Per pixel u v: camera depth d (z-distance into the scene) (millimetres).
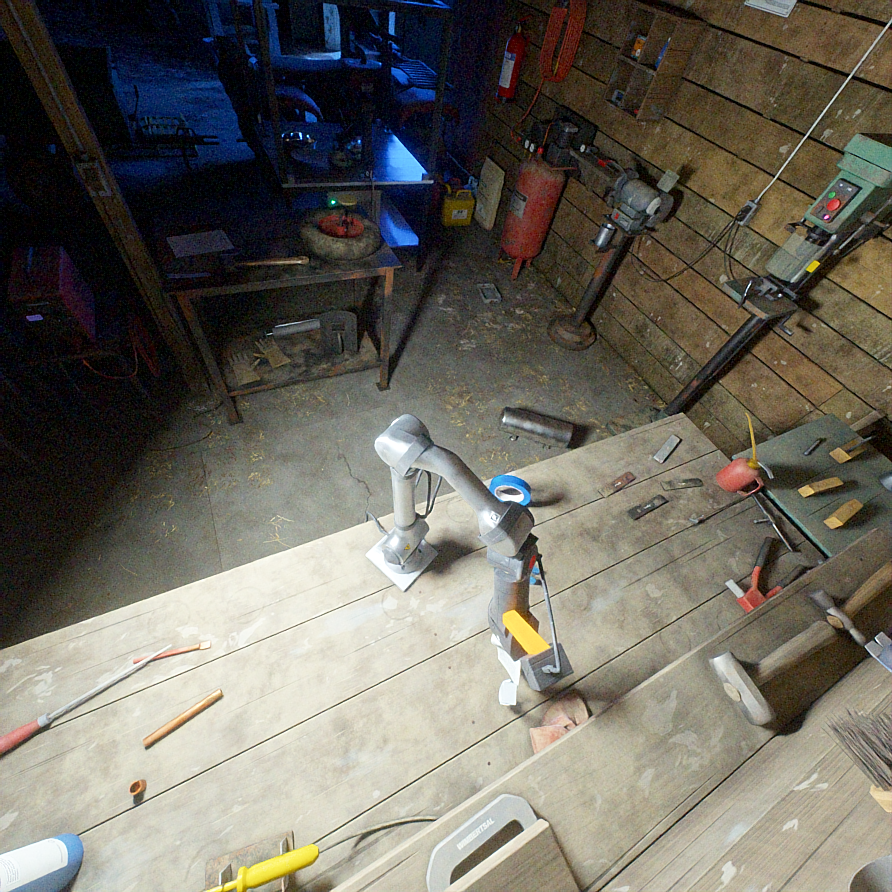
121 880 647
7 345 2024
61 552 1737
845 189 1422
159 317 1867
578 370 2961
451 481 615
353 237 1803
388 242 3164
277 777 747
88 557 1744
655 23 2111
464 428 2478
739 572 1143
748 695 631
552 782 561
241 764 750
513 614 695
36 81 1184
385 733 809
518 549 612
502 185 3684
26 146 2785
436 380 2683
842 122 1741
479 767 800
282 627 892
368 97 2385
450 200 3741
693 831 522
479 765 801
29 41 1118
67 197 3020
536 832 354
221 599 906
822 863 382
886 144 1321
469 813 529
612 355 3126
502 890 329
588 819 543
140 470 2009
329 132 3041
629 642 984
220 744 762
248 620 890
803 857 399
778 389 2231
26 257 1555
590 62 2696
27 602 1614
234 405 2323
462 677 887
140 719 766
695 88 2195
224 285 1614
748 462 1243
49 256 1649
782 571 1166
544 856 345
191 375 2179
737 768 607
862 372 1904
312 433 2290
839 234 1647
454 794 770
